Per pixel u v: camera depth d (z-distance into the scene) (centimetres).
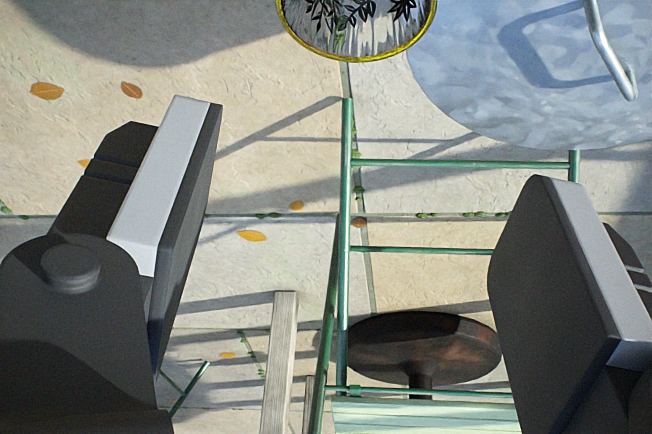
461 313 184.2
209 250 163.8
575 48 62.1
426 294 176.1
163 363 230.2
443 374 204.3
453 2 59.7
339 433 117.5
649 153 123.9
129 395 5.6
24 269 6.4
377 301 181.3
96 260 6.5
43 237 6.8
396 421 109.4
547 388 8.9
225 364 227.4
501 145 124.6
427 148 126.6
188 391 219.0
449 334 182.8
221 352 218.5
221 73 113.5
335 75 112.3
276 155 131.1
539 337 9.4
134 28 106.5
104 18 105.1
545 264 9.7
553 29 60.5
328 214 147.7
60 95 120.4
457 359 194.2
